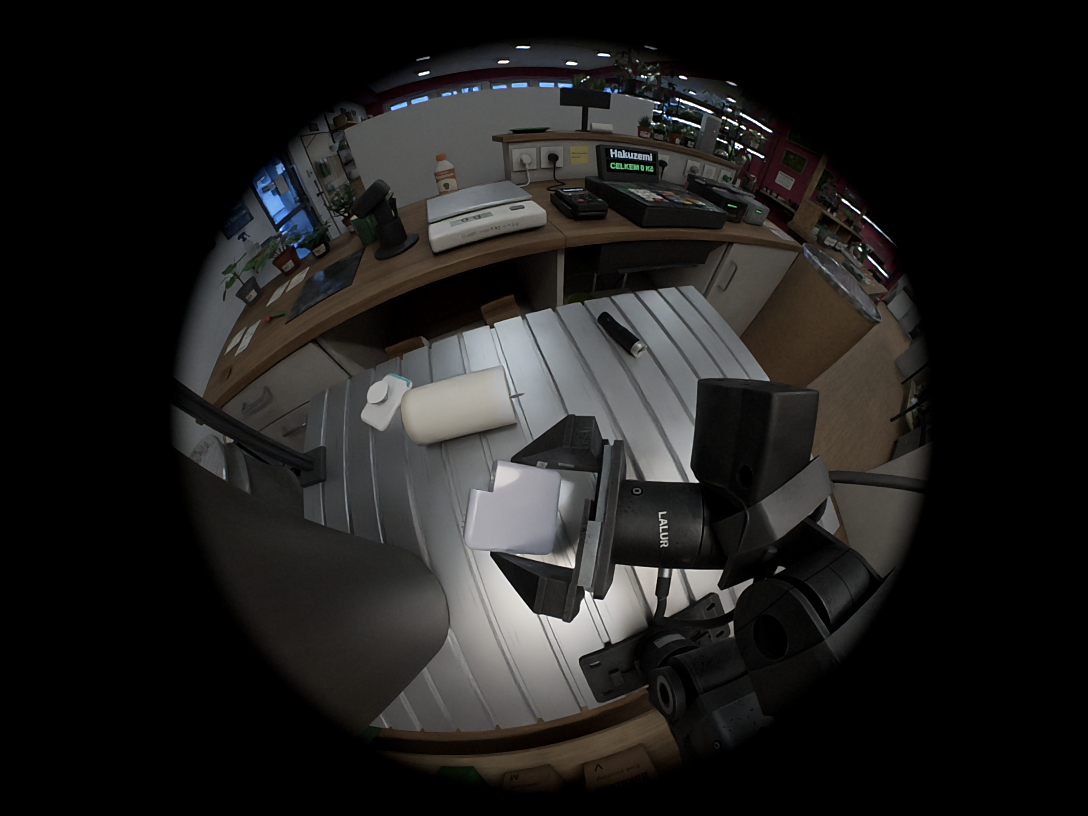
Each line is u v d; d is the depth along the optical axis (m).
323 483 0.304
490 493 0.213
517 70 2.526
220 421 0.134
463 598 0.245
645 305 0.453
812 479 0.086
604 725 0.604
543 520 0.224
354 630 0.083
